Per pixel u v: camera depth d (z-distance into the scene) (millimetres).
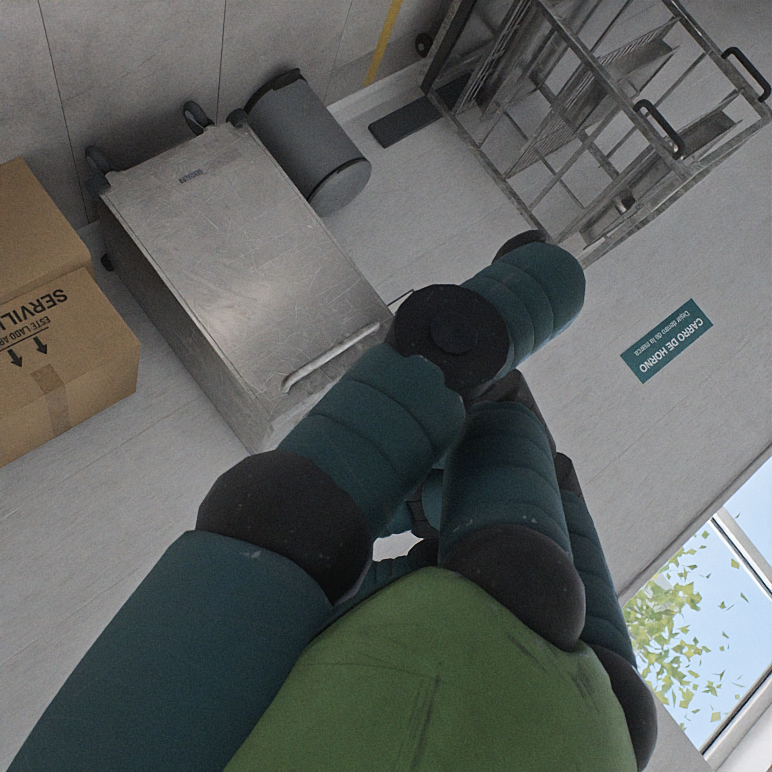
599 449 2443
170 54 1784
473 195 2615
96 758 65
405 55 2596
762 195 2969
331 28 2142
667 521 2427
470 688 69
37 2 1403
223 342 1740
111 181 1789
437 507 146
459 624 73
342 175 2142
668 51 2125
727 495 2490
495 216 2613
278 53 2078
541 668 73
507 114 2627
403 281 2444
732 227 2877
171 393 2143
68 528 1971
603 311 2609
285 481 84
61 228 1719
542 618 78
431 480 148
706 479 2512
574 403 2470
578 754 73
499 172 2519
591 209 2301
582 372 2514
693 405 2587
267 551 79
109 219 1831
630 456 2464
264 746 66
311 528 82
